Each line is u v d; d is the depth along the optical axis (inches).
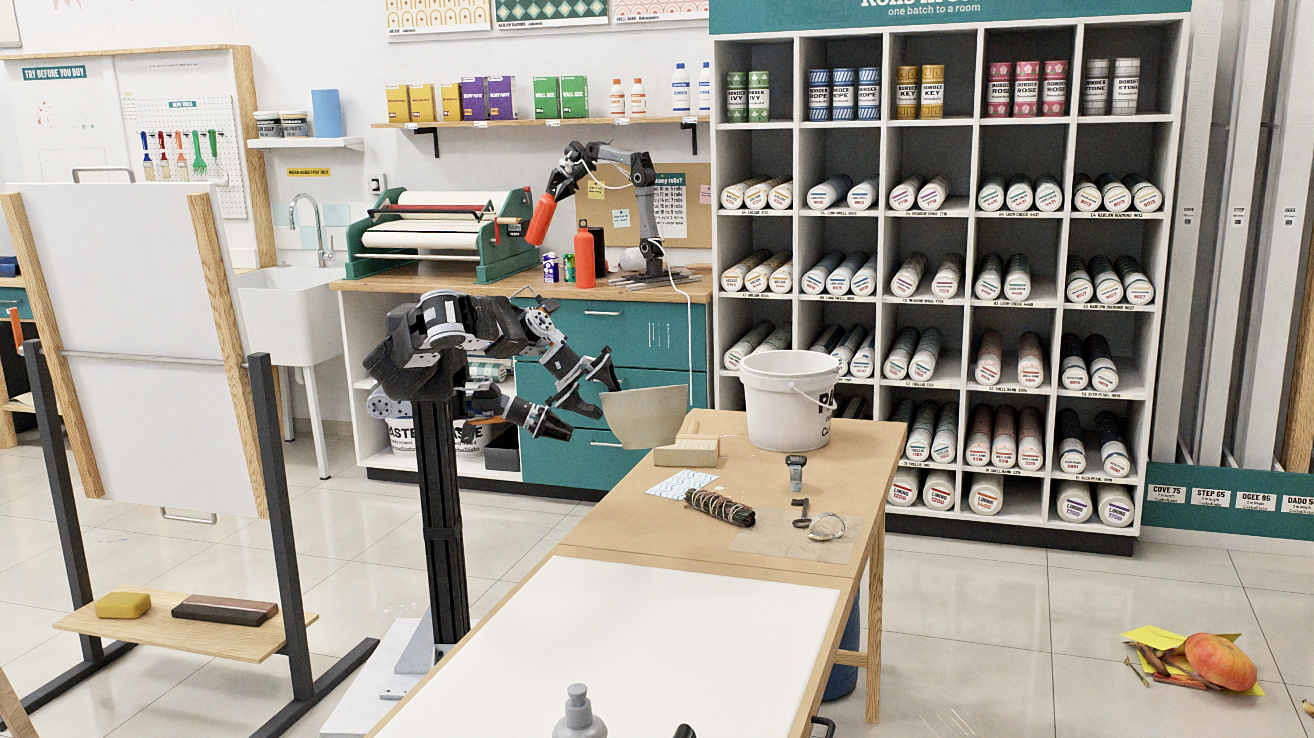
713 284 151.53
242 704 115.74
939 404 167.31
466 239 166.06
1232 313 140.76
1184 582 136.82
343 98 187.86
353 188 192.03
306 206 195.86
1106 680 115.18
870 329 167.73
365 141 188.70
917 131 157.63
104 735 110.82
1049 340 157.11
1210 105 135.24
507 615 67.82
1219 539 145.84
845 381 149.46
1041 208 135.30
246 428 107.42
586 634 65.13
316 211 192.71
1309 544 142.27
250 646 111.07
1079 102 149.59
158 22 196.18
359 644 125.34
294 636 111.82
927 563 144.49
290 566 109.94
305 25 186.49
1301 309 143.17
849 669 112.81
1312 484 140.21
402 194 181.77
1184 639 117.05
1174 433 147.05
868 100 140.16
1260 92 133.13
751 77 144.21
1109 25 135.21
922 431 152.25
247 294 176.61
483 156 182.04
